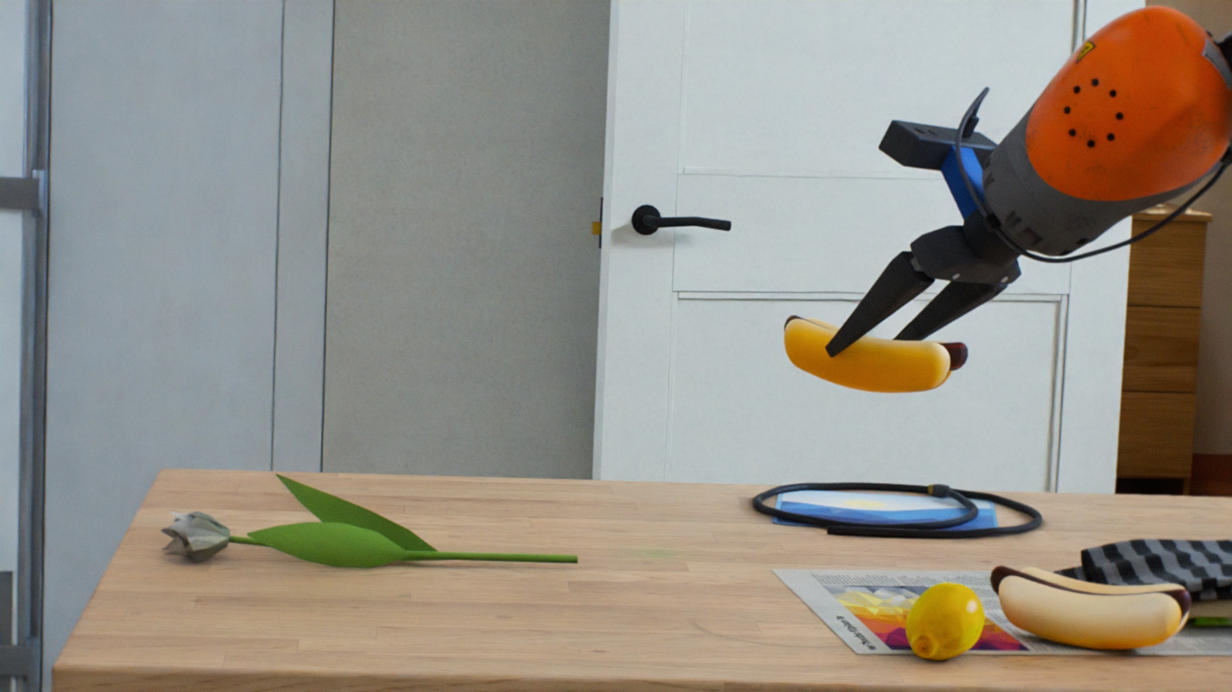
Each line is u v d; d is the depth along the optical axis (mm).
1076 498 2677
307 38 4488
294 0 4479
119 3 4459
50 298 4509
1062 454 4567
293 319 4541
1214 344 8497
